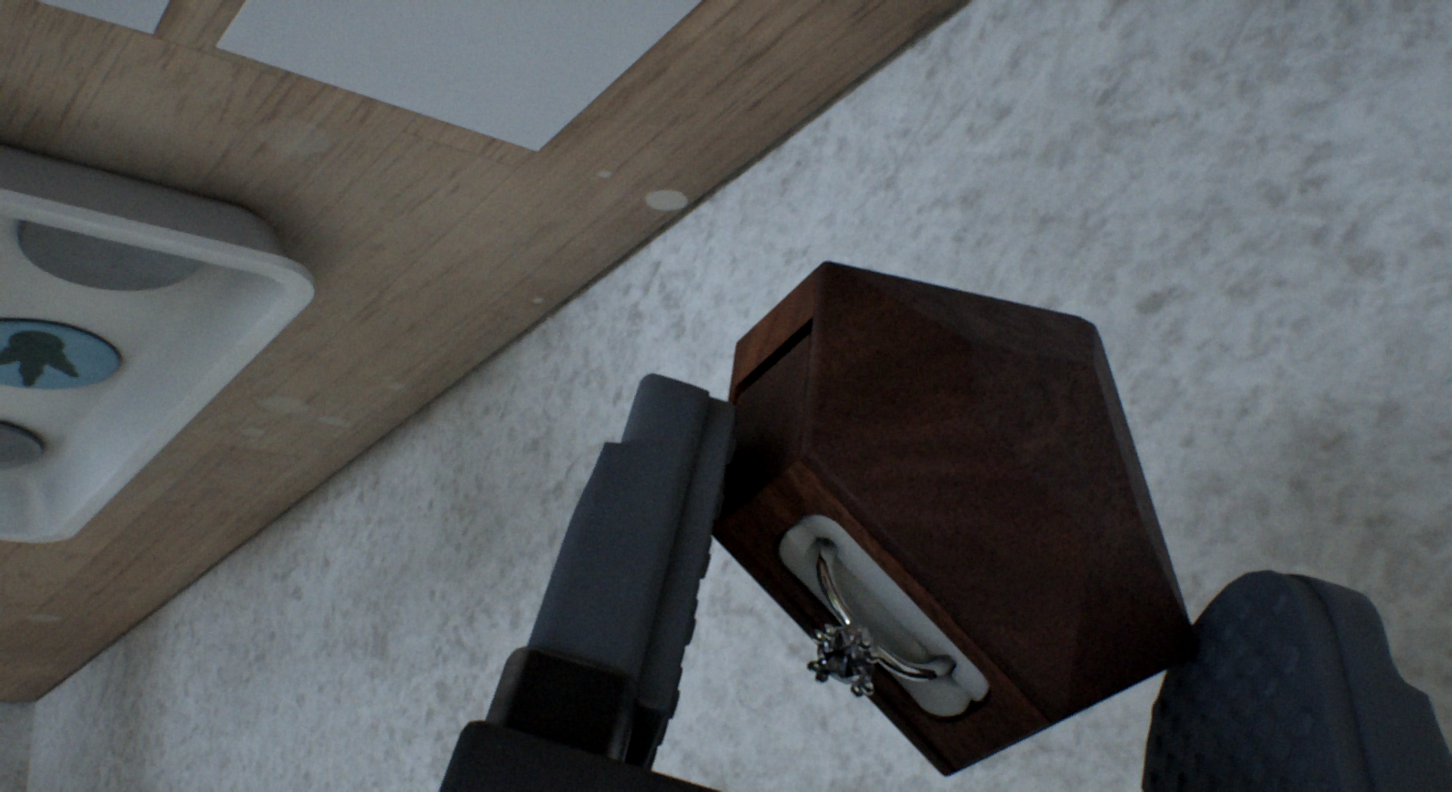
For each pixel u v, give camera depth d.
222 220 0.448
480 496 0.585
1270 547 0.300
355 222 0.480
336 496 0.705
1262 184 0.318
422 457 0.635
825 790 0.394
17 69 0.389
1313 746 0.137
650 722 0.118
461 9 0.381
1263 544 0.302
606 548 0.127
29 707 1.103
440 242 0.498
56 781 1.019
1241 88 0.326
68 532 0.655
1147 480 0.328
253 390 0.599
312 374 0.590
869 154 0.427
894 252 0.410
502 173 0.461
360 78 0.405
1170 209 0.336
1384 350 0.288
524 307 0.551
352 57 0.396
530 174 0.463
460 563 0.588
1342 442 0.292
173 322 0.525
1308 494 0.296
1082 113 0.363
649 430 0.141
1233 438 0.312
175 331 0.528
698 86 0.426
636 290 0.517
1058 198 0.364
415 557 0.623
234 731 0.758
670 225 0.507
